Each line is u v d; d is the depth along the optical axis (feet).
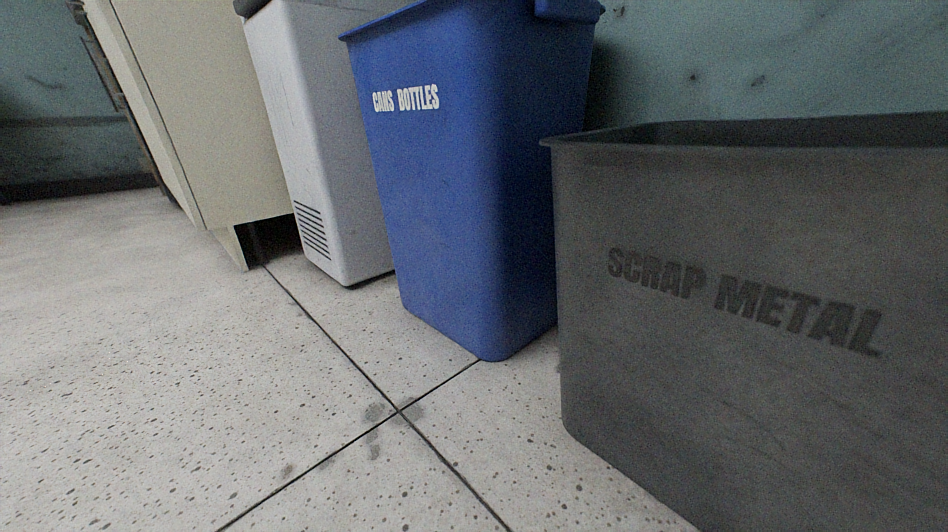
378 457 1.592
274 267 3.657
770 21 1.485
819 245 0.755
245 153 3.304
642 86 1.891
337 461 1.585
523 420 1.738
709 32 1.629
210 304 2.993
